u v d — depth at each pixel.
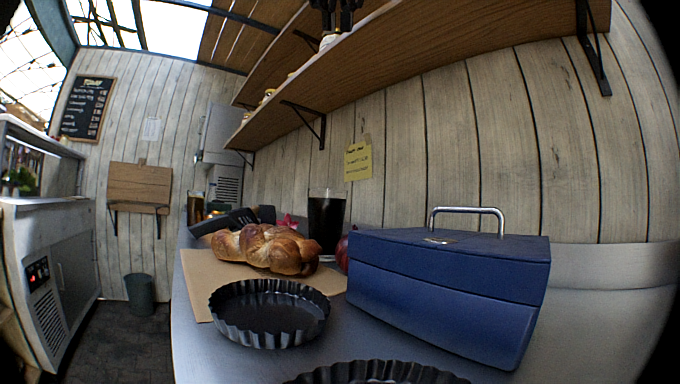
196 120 1.603
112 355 0.532
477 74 0.321
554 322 0.111
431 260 0.153
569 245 0.180
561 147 0.204
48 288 0.309
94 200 1.008
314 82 0.508
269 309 0.194
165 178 1.402
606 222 0.132
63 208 0.562
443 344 0.128
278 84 1.036
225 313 0.170
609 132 0.126
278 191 0.959
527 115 0.250
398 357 0.126
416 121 0.437
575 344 0.065
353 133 0.599
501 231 0.173
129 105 1.200
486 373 0.087
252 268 0.327
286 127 0.857
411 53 0.359
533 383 0.056
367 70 0.440
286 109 0.680
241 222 0.541
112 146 1.129
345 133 0.626
